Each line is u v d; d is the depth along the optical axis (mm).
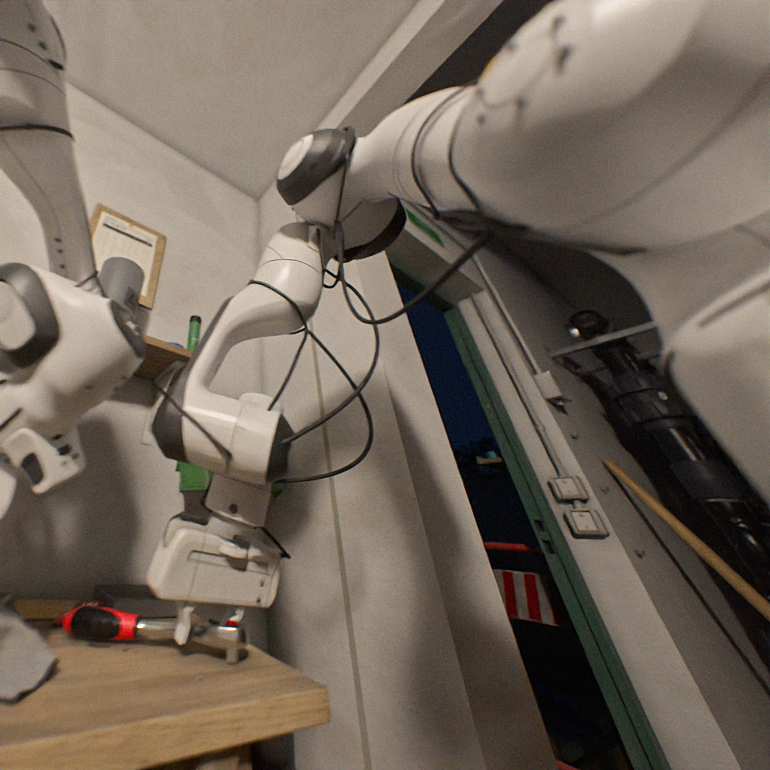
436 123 285
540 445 1250
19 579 582
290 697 307
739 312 124
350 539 659
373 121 1212
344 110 1225
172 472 817
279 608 757
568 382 1670
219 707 275
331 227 464
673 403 1367
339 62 1182
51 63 332
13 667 299
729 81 116
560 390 1272
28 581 587
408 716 489
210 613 720
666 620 935
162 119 1393
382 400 696
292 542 785
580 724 2016
